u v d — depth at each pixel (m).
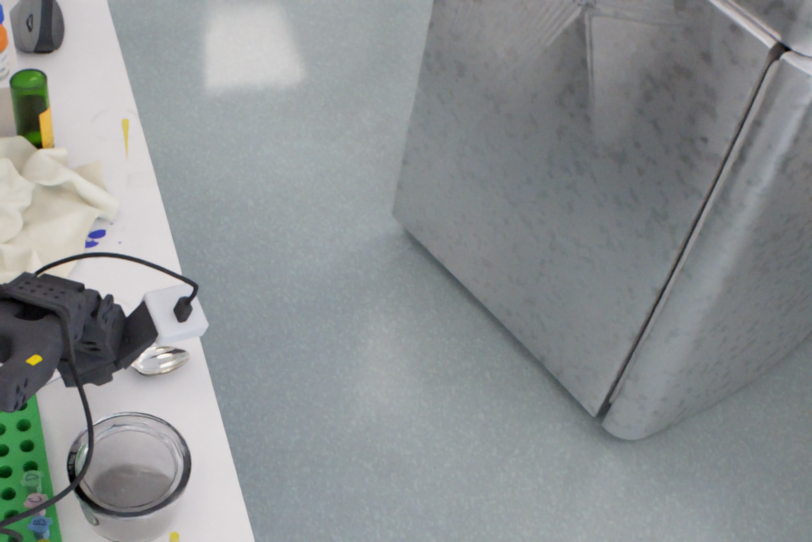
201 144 2.318
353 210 2.241
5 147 1.022
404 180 2.084
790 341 1.998
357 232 2.213
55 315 0.727
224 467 0.900
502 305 2.036
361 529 1.903
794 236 1.551
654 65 1.426
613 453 1.991
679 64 1.388
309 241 2.197
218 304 2.116
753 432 2.026
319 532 1.898
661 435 2.013
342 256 2.182
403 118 2.380
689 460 1.990
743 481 1.974
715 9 1.282
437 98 1.868
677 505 1.945
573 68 1.561
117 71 1.119
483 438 1.995
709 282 1.583
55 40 1.112
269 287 2.139
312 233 2.208
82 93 1.102
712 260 1.546
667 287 1.669
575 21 1.503
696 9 1.308
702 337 1.705
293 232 2.207
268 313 2.109
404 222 2.160
